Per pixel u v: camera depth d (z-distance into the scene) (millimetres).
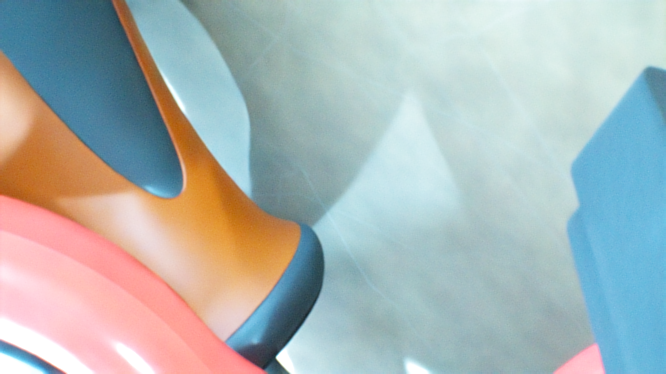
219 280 102
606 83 91
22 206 90
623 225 60
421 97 100
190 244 102
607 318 60
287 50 104
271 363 110
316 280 105
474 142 100
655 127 62
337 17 100
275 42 105
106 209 99
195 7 107
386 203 107
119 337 88
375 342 116
